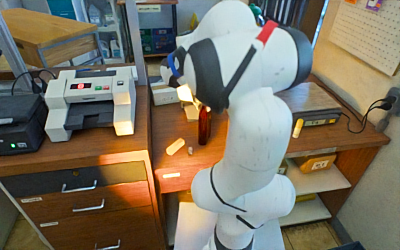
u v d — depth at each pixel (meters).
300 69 0.380
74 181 0.899
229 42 0.359
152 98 1.380
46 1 2.809
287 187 0.557
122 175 0.926
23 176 0.839
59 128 0.829
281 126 0.358
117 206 1.038
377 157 1.247
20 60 1.056
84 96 0.869
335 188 1.400
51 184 0.887
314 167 1.451
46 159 0.808
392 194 1.183
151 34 3.468
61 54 1.744
